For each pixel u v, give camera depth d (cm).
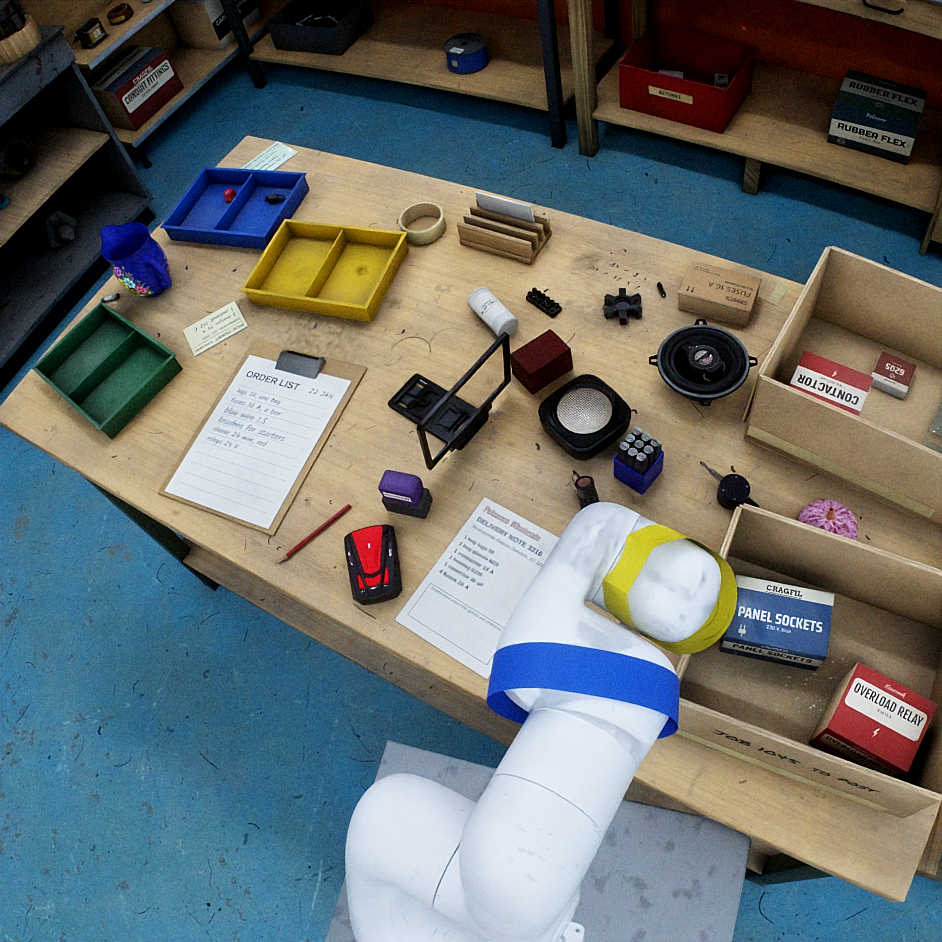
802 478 104.9
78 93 236.9
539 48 276.3
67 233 265.6
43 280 264.3
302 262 139.0
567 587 53.2
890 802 76.9
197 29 309.5
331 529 111.9
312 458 117.8
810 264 229.4
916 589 86.3
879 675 81.8
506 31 285.5
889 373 108.2
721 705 91.8
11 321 256.5
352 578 105.1
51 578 214.8
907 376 107.5
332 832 170.8
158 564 211.6
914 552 97.3
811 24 235.7
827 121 234.9
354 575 105.3
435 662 100.2
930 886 145.5
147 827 176.4
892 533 99.1
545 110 259.3
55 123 262.2
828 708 86.8
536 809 44.4
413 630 102.5
